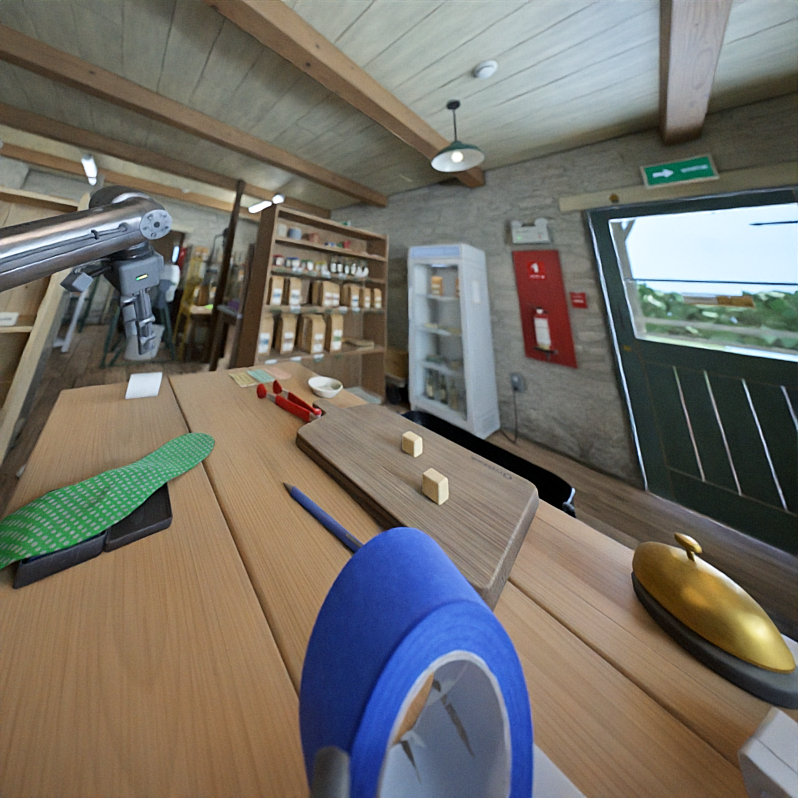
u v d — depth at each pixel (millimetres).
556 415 2138
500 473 376
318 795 87
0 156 3615
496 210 2873
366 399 2489
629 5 1295
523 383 2352
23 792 130
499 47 1575
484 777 126
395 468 364
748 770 149
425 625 124
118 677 169
